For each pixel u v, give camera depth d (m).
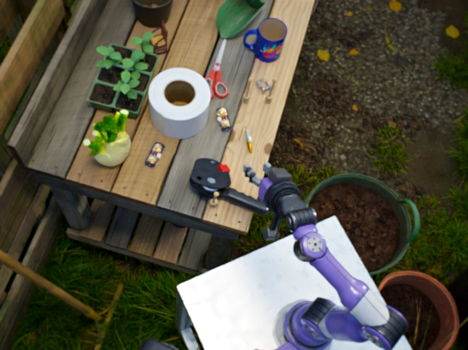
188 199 1.384
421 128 2.491
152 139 1.441
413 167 2.407
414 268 2.220
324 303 1.175
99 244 1.917
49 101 1.398
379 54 2.634
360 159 2.394
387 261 1.964
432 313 1.992
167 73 1.402
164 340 1.945
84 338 1.978
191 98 1.450
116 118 1.259
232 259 2.158
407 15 2.750
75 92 1.475
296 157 2.367
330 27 2.670
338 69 2.574
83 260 2.096
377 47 2.650
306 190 2.300
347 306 0.957
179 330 1.896
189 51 1.565
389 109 2.514
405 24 2.725
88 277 2.041
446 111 2.542
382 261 1.962
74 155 1.405
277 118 1.510
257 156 1.453
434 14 2.770
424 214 2.319
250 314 1.389
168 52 1.560
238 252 2.172
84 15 1.455
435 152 2.449
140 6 1.482
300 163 2.357
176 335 1.992
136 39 1.390
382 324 0.951
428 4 2.794
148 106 1.479
